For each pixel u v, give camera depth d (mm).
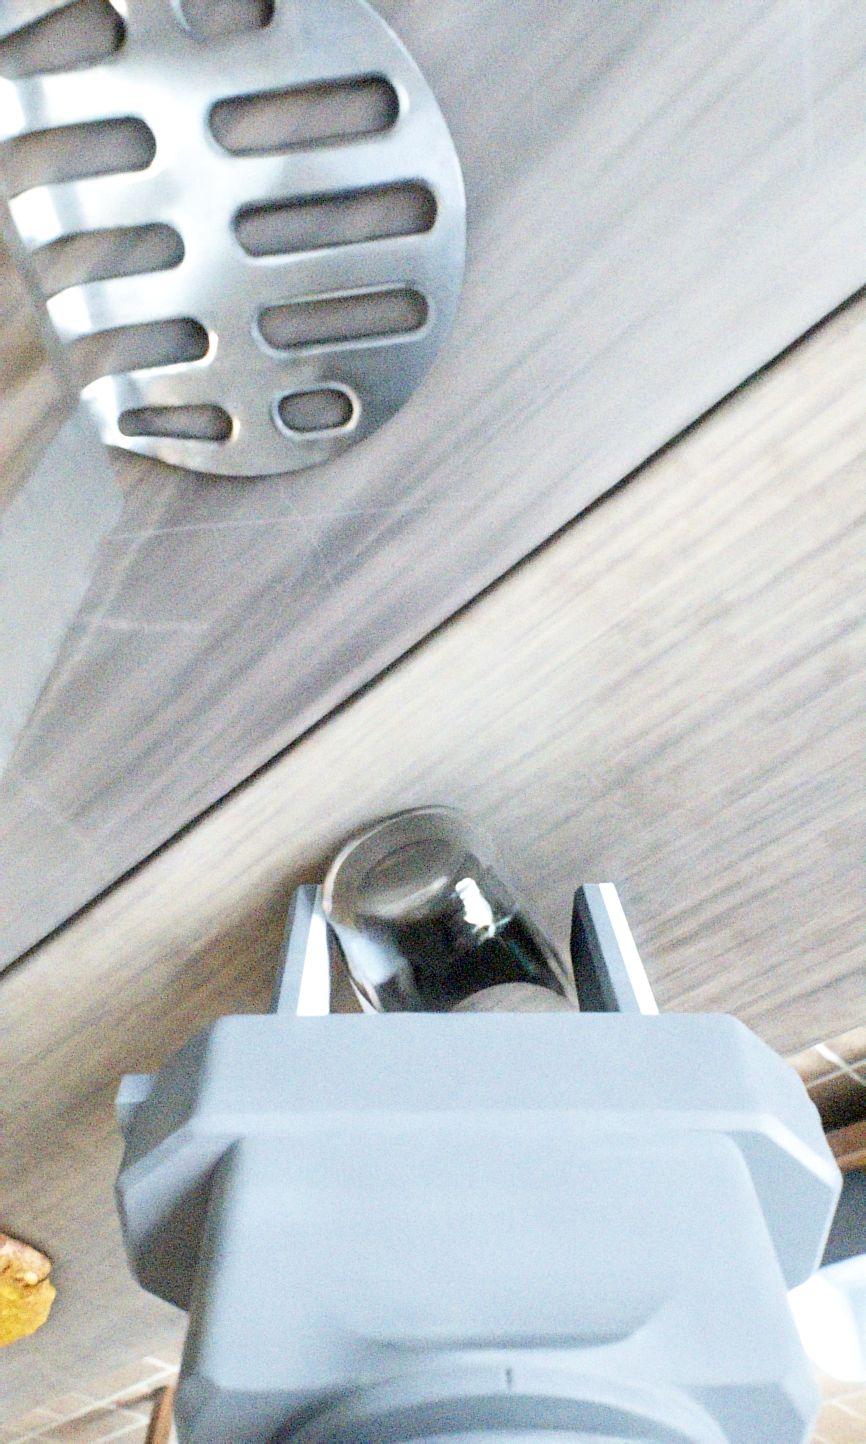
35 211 169
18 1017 310
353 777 251
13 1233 391
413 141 165
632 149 168
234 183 169
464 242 174
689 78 162
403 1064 182
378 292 181
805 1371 144
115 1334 444
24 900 279
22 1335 423
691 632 224
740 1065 183
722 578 216
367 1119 173
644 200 172
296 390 190
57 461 103
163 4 155
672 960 292
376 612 222
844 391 192
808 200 172
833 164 169
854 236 175
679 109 164
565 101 164
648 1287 151
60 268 180
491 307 183
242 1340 144
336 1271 153
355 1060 183
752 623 223
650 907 279
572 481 203
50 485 101
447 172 168
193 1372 142
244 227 175
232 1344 144
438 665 230
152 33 157
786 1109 183
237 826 262
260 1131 172
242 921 284
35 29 159
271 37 157
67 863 270
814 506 206
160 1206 180
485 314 184
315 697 236
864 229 175
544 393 192
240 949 291
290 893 277
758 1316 148
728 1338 145
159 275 178
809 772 248
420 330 183
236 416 193
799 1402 143
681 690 234
